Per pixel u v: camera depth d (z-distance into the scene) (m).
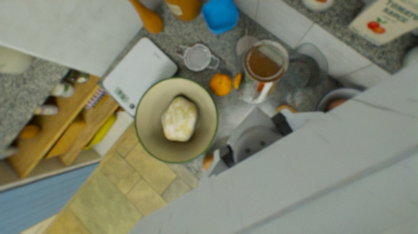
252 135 0.118
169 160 0.445
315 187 0.057
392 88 0.072
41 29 0.380
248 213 0.065
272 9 0.428
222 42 0.536
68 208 1.545
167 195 1.436
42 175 0.990
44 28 0.383
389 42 0.327
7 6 0.317
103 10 0.456
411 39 0.323
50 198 1.185
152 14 0.499
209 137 0.450
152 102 0.490
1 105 0.629
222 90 0.478
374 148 0.056
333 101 0.446
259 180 0.075
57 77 0.619
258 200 0.067
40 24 0.372
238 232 0.062
